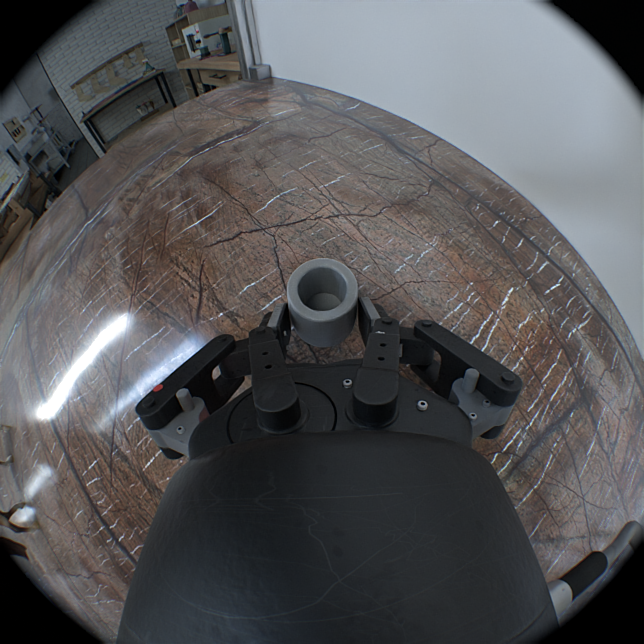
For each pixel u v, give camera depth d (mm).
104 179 282
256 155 254
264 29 271
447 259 193
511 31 74
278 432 59
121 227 227
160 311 184
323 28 218
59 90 783
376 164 240
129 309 187
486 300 179
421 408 62
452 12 97
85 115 1198
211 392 94
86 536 103
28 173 492
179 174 253
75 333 180
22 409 145
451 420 57
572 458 122
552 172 171
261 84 372
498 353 163
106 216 240
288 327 152
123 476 134
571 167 144
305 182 230
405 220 209
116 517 119
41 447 132
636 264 119
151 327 179
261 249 201
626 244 124
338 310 129
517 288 182
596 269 182
